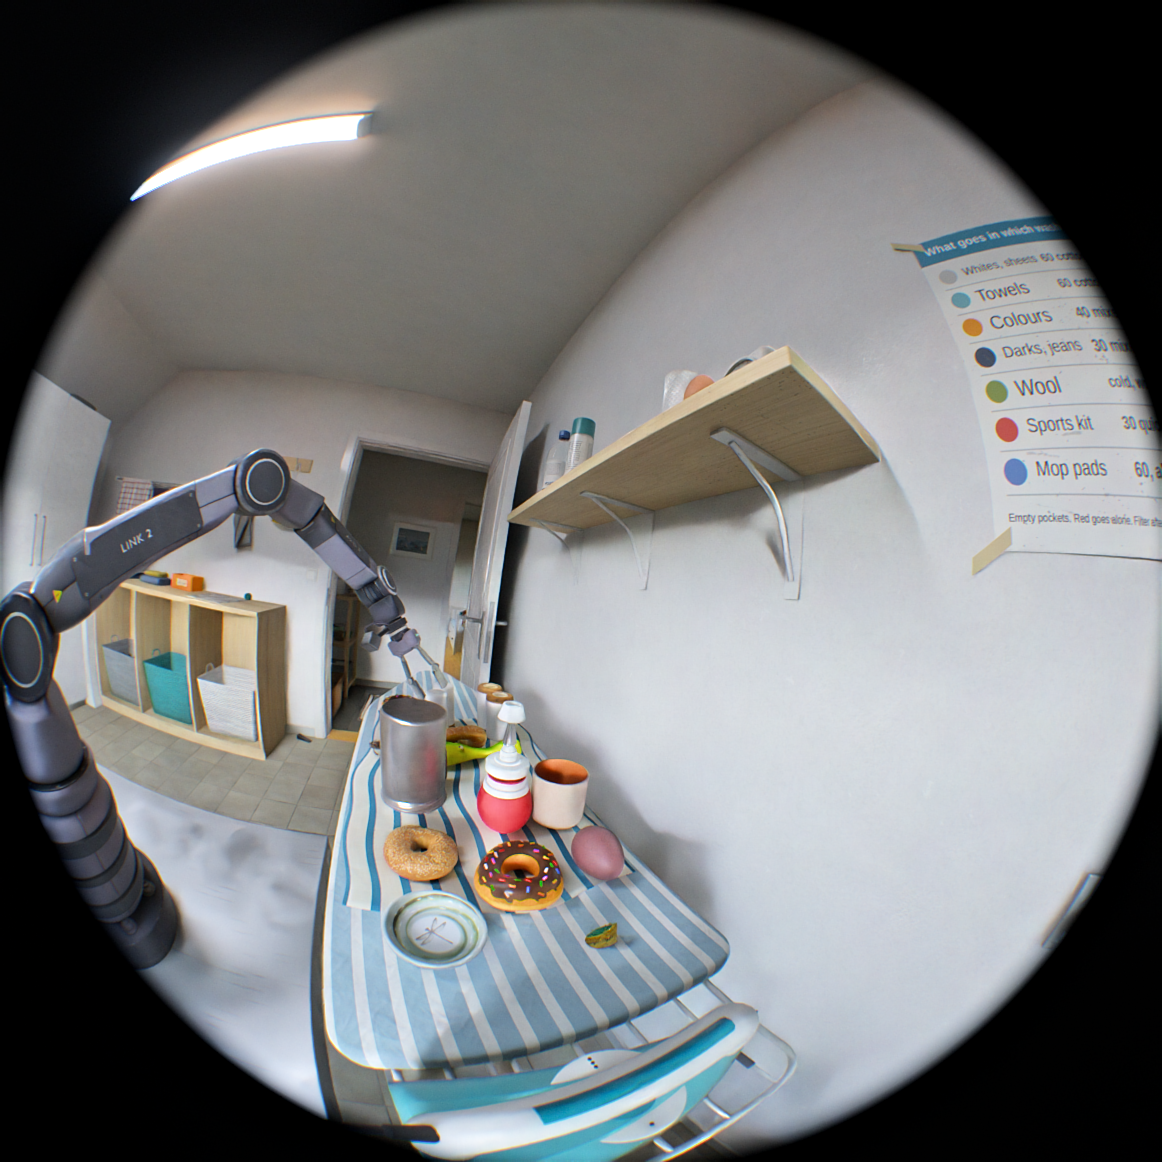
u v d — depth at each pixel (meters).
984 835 0.112
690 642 0.545
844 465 0.322
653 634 0.636
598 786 0.720
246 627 1.561
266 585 1.640
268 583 1.647
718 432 0.322
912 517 0.253
